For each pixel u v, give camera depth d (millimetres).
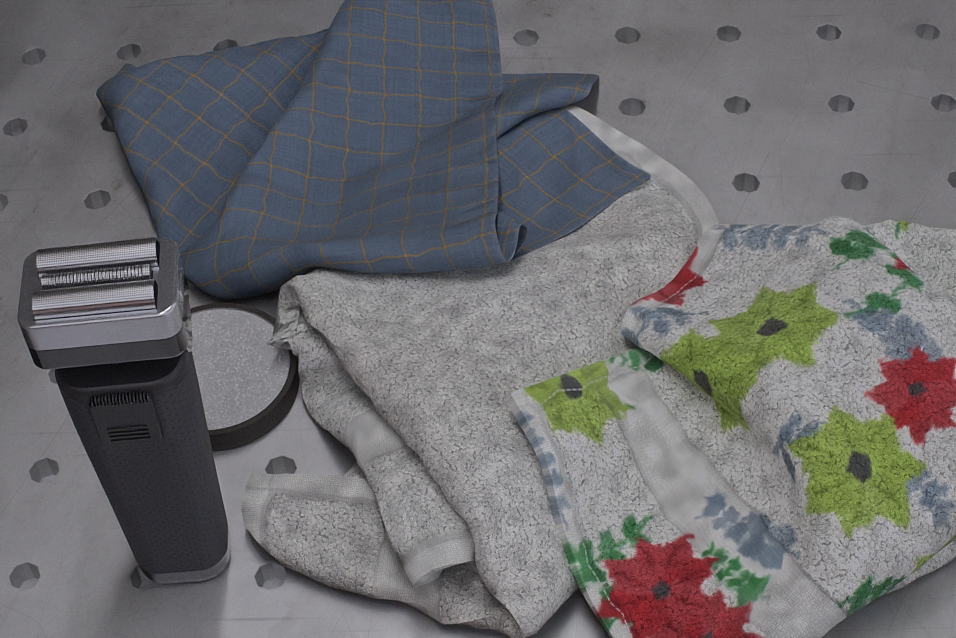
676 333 714
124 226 824
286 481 710
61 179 845
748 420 685
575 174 815
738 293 731
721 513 681
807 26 886
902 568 651
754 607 652
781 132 840
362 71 859
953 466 654
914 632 672
